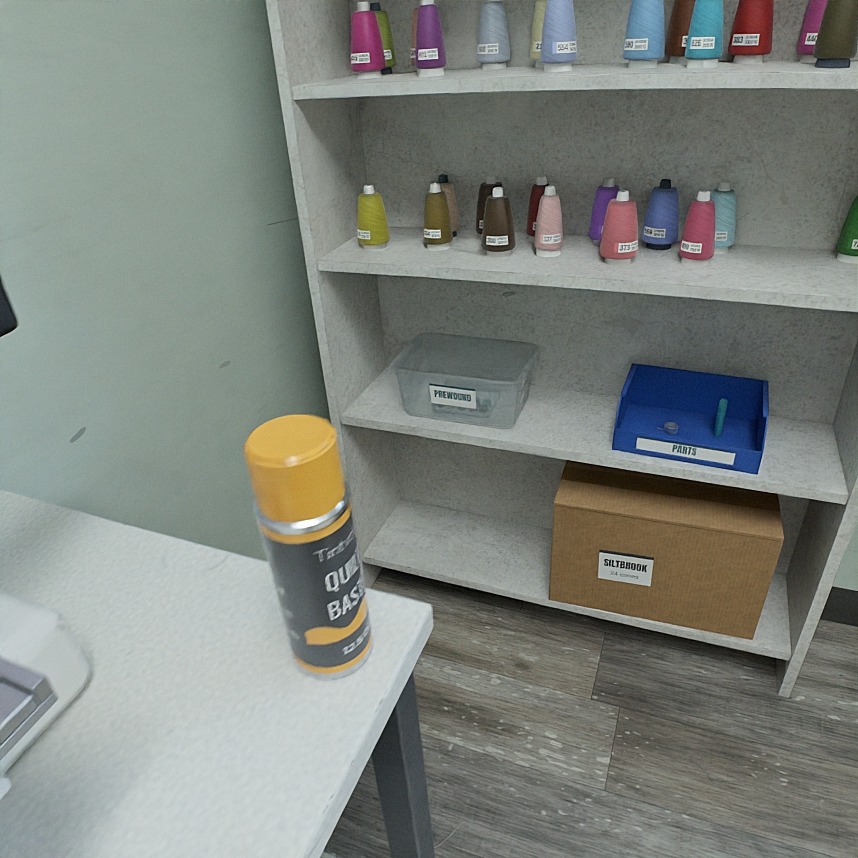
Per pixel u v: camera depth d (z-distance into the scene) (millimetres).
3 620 459
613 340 1263
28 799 430
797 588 1256
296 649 497
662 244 1080
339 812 435
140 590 598
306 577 445
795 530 1322
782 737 1192
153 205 1003
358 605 485
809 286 911
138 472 1058
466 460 1551
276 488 409
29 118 790
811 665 1320
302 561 437
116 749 461
